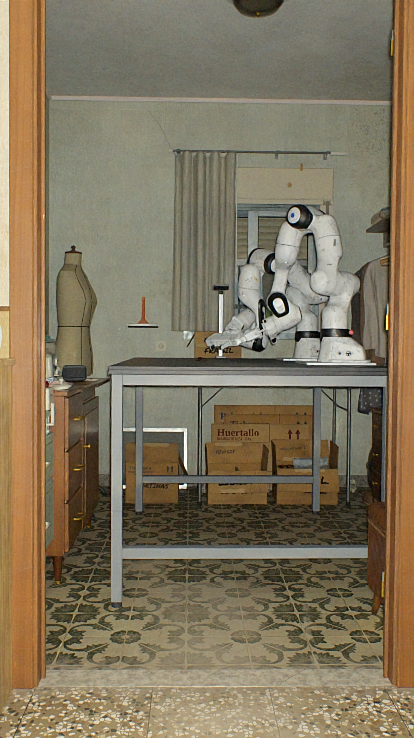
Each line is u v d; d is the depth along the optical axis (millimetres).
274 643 2228
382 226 4332
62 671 2025
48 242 4542
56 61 3970
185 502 4175
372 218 4482
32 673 1921
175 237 4521
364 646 2211
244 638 2264
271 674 2017
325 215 2911
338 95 4479
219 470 4398
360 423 4653
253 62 3962
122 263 4580
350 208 4602
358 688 1942
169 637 2267
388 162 4597
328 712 1815
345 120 4581
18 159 1870
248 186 4575
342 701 1871
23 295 1883
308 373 2503
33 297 1889
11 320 1884
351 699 1882
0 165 1883
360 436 4656
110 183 4561
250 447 4431
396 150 1950
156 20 3453
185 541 3359
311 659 2118
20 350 1888
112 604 2521
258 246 4693
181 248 4446
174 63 3985
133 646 2198
